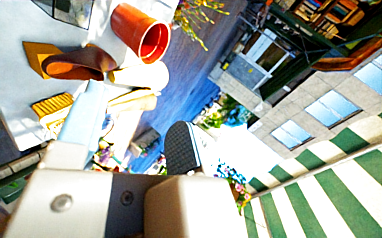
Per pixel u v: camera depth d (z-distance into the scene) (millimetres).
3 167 585
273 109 7284
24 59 342
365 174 745
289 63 3148
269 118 7561
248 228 1188
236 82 7486
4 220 1937
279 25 2753
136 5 491
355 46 1759
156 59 557
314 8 1798
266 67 6907
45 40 351
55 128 532
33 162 683
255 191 1278
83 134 53
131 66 644
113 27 460
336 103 6228
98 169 1915
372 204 673
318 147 901
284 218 986
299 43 2742
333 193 819
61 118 546
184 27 846
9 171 606
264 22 2839
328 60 2359
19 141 471
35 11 305
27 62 351
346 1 1666
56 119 530
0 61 311
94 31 434
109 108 684
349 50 1795
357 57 1656
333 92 6111
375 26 1337
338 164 857
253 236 1117
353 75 5596
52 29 348
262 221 1115
